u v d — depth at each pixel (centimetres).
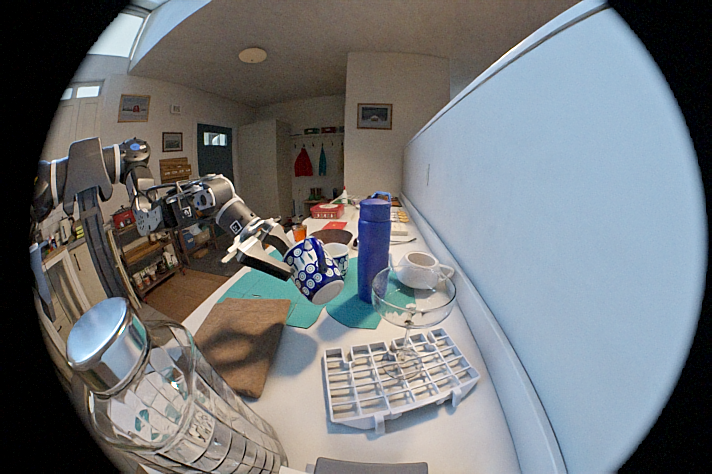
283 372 26.5
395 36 124.9
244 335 30.7
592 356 9.1
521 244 26.3
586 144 11.3
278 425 17.5
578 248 14.4
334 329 37.4
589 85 7.3
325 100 309.8
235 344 28.4
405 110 185.1
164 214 23.5
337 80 239.9
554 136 16.4
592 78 6.3
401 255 72.2
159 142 130.8
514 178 27.7
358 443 16.6
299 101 311.1
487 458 11.8
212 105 201.5
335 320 40.0
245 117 293.5
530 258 23.8
